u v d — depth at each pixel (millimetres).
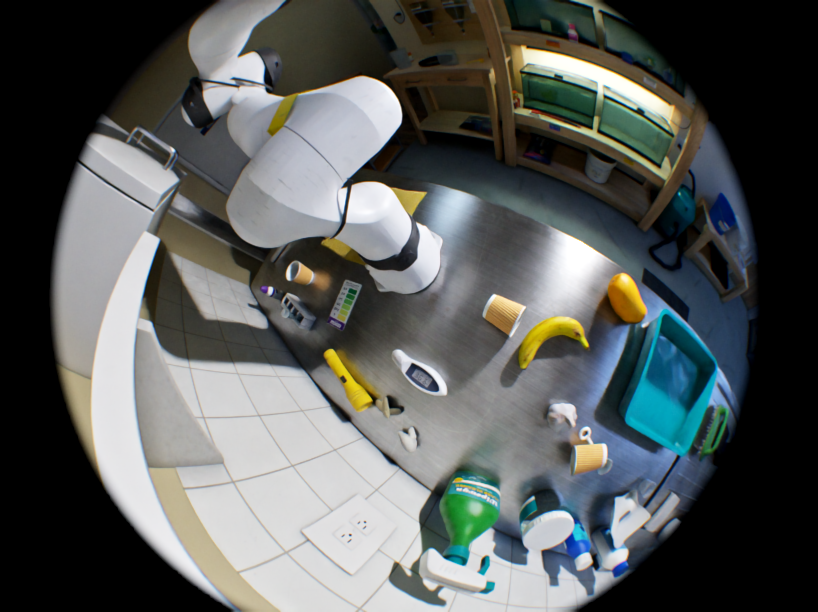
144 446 59
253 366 398
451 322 440
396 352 437
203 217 1371
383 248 338
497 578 115
